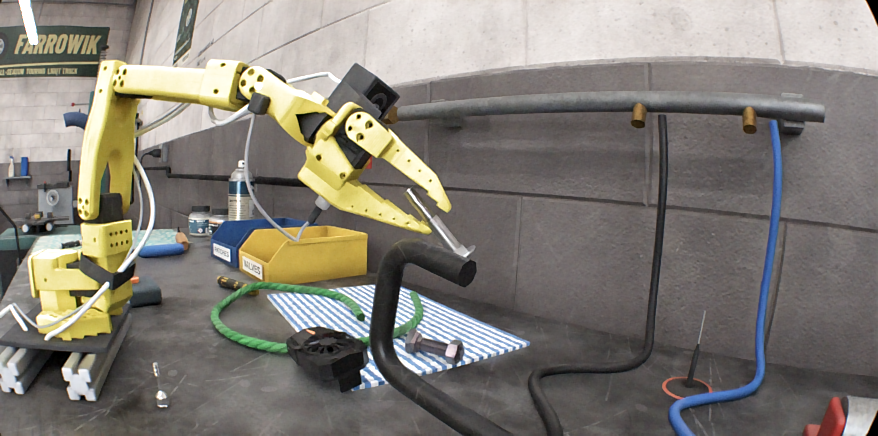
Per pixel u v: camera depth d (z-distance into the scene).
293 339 0.381
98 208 0.292
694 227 0.479
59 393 0.233
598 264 0.576
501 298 0.690
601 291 0.573
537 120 0.632
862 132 0.300
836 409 0.154
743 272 0.432
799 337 0.371
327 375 0.334
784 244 0.393
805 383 0.293
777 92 0.384
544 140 0.626
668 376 0.372
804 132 0.364
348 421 0.302
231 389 0.325
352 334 0.481
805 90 0.355
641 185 0.528
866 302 0.300
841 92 0.316
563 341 0.488
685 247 0.488
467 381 0.385
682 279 0.492
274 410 0.303
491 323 0.554
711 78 0.447
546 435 0.289
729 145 0.440
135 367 0.322
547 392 0.360
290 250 0.683
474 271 0.203
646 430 0.280
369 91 0.356
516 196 0.668
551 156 0.620
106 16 4.450
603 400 0.338
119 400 0.259
